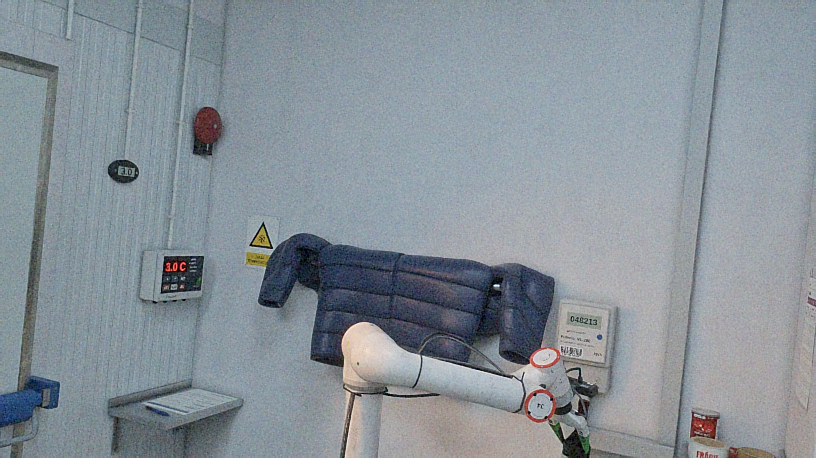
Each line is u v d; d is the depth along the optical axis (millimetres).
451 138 2444
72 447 2385
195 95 2747
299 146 2699
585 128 2256
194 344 2881
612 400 2201
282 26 2745
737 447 2055
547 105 2308
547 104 2308
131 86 2438
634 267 2184
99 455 2496
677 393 2086
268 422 2726
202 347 2867
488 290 2258
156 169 2599
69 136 2254
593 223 2238
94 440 2469
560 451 2263
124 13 2396
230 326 2812
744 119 2068
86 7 2259
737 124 2076
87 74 2293
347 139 2614
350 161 2606
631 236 2189
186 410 2550
